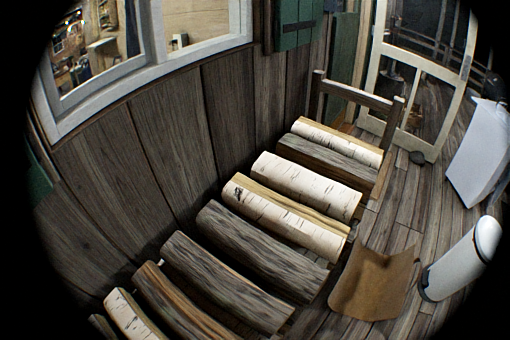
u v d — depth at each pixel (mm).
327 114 1355
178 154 521
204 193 666
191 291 454
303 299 420
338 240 505
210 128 584
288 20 586
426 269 1069
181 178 558
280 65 747
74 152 280
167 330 357
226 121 627
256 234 523
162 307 357
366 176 666
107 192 370
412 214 1453
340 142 796
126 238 444
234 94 609
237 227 537
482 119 1131
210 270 445
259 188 635
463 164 1411
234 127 669
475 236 655
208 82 510
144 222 487
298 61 841
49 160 222
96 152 324
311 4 650
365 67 1939
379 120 2099
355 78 2038
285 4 540
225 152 678
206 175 643
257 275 501
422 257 1160
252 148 803
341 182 715
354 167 697
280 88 809
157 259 567
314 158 735
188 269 442
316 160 733
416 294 958
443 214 1407
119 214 411
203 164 614
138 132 400
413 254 980
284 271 449
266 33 591
